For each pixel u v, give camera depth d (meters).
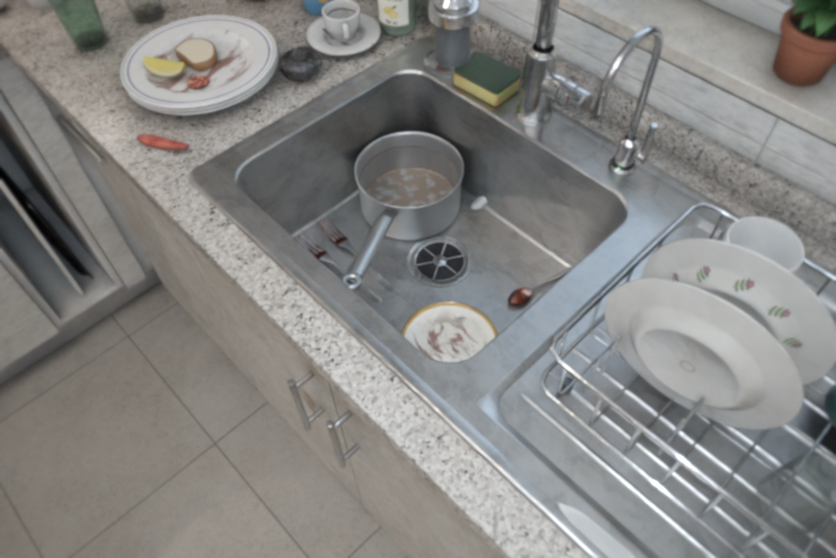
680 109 0.942
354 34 1.160
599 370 0.771
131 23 1.225
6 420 1.723
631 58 0.954
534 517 0.669
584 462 0.707
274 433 1.688
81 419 1.721
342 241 1.133
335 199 1.183
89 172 1.550
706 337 0.587
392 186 1.213
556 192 1.029
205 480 1.617
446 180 1.219
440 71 1.102
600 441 0.721
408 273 1.098
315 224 1.167
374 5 1.243
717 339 0.583
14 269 1.558
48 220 1.962
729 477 0.668
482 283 1.082
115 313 1.922
